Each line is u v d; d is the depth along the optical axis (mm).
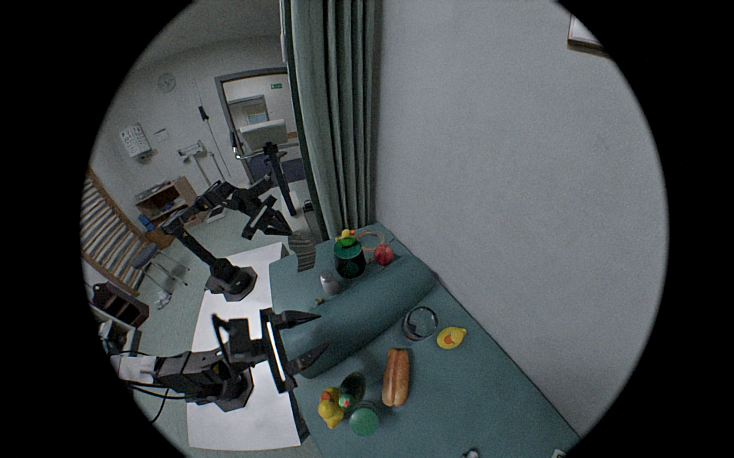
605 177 87
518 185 232
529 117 161
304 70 285
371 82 420
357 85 394
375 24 286
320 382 270
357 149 577
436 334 375
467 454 120
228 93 1905
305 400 230
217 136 1373
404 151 495
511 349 320
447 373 288
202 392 151
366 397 251
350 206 764
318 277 515
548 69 90
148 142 699
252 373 307
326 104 400
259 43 900
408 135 446
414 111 380
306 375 248
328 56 298
